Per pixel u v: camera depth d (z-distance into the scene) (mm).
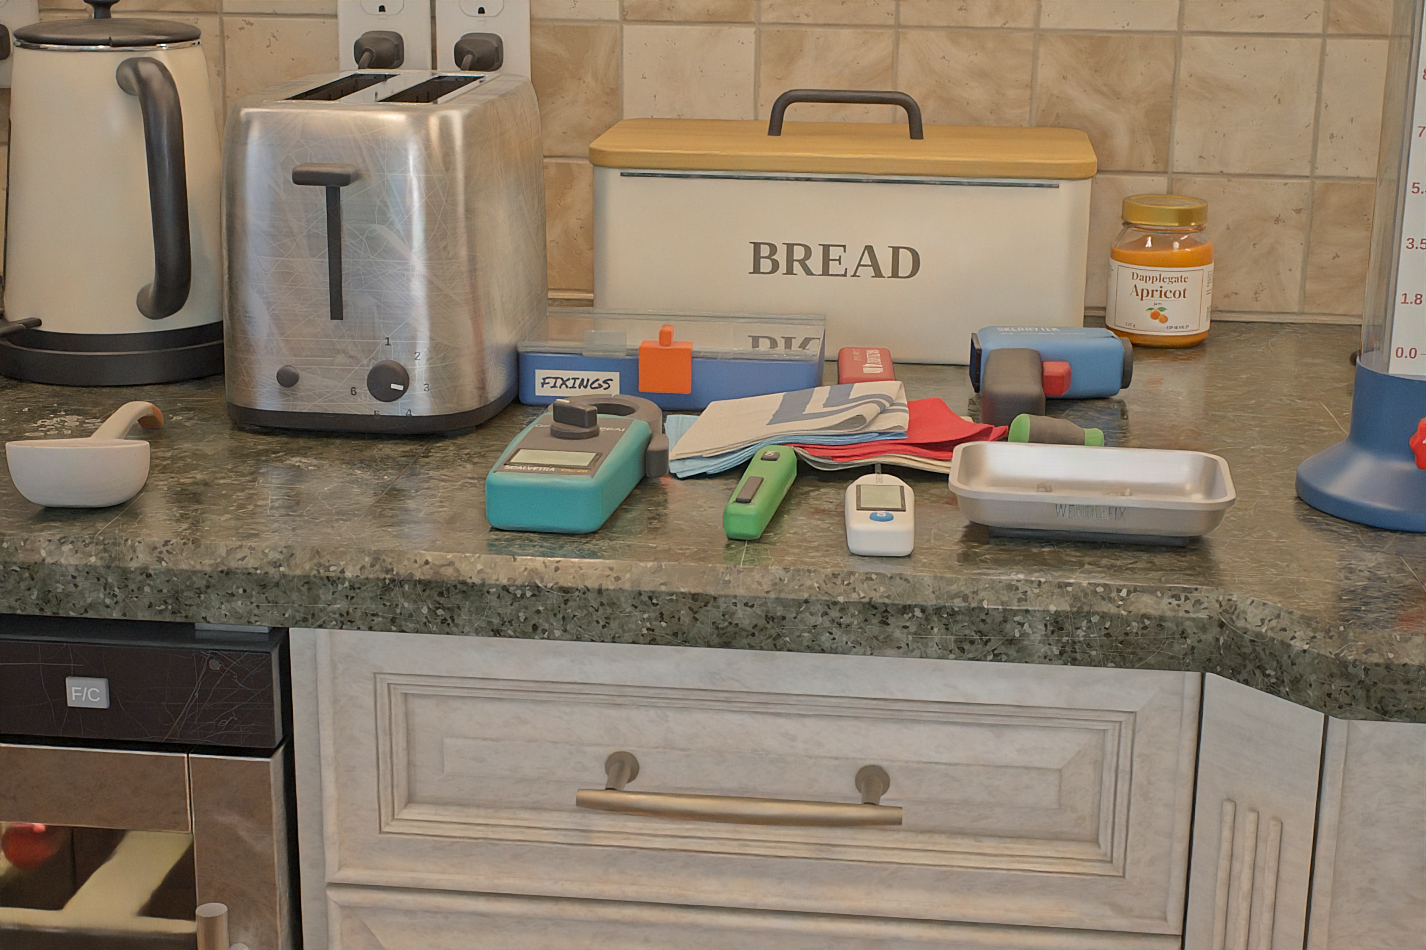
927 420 1314
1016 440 1233
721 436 1281
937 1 1621
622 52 1657
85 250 1410
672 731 1139
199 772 1164
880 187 1475
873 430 1235
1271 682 1030
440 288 1276
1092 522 1106
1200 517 1097
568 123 1676
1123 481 1184
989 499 1108
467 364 1297
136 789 1171
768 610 1075
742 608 1076
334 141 1259
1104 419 1368
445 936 1180
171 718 1159
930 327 1497
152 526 1134
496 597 1089
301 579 1098
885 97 1539
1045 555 1103
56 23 1423
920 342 1500
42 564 1112
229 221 1286
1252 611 1040
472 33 1641
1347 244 1635
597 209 1509
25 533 1121
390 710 1149
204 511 1160
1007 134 1578
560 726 1145
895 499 1131
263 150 1265
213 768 1162
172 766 1165
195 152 1435
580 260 1704
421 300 1274
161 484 1208
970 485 1181
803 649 1079
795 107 1654
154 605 1111
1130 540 1120
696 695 1126
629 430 1211
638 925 1166
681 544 1114
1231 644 1045
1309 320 1651
